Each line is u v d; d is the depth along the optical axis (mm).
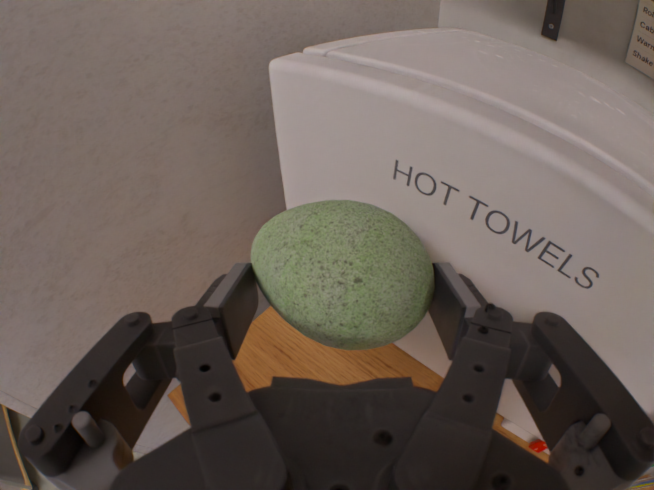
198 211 240
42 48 84
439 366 217
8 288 120
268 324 334
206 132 208
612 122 118
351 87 127
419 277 99
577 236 91
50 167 124
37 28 75
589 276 94
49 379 167
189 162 210
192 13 144
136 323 75
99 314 197
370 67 134
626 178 78
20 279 128
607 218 78
